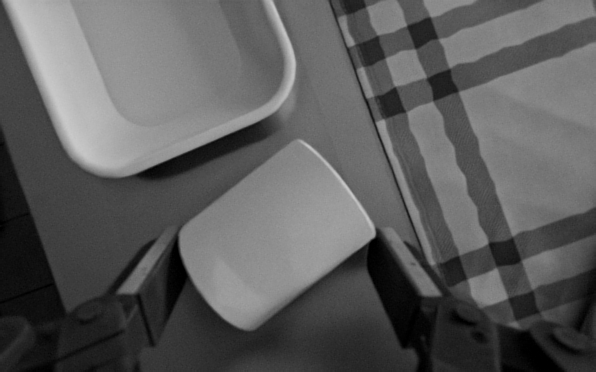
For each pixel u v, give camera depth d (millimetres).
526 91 126
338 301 129
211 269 80
